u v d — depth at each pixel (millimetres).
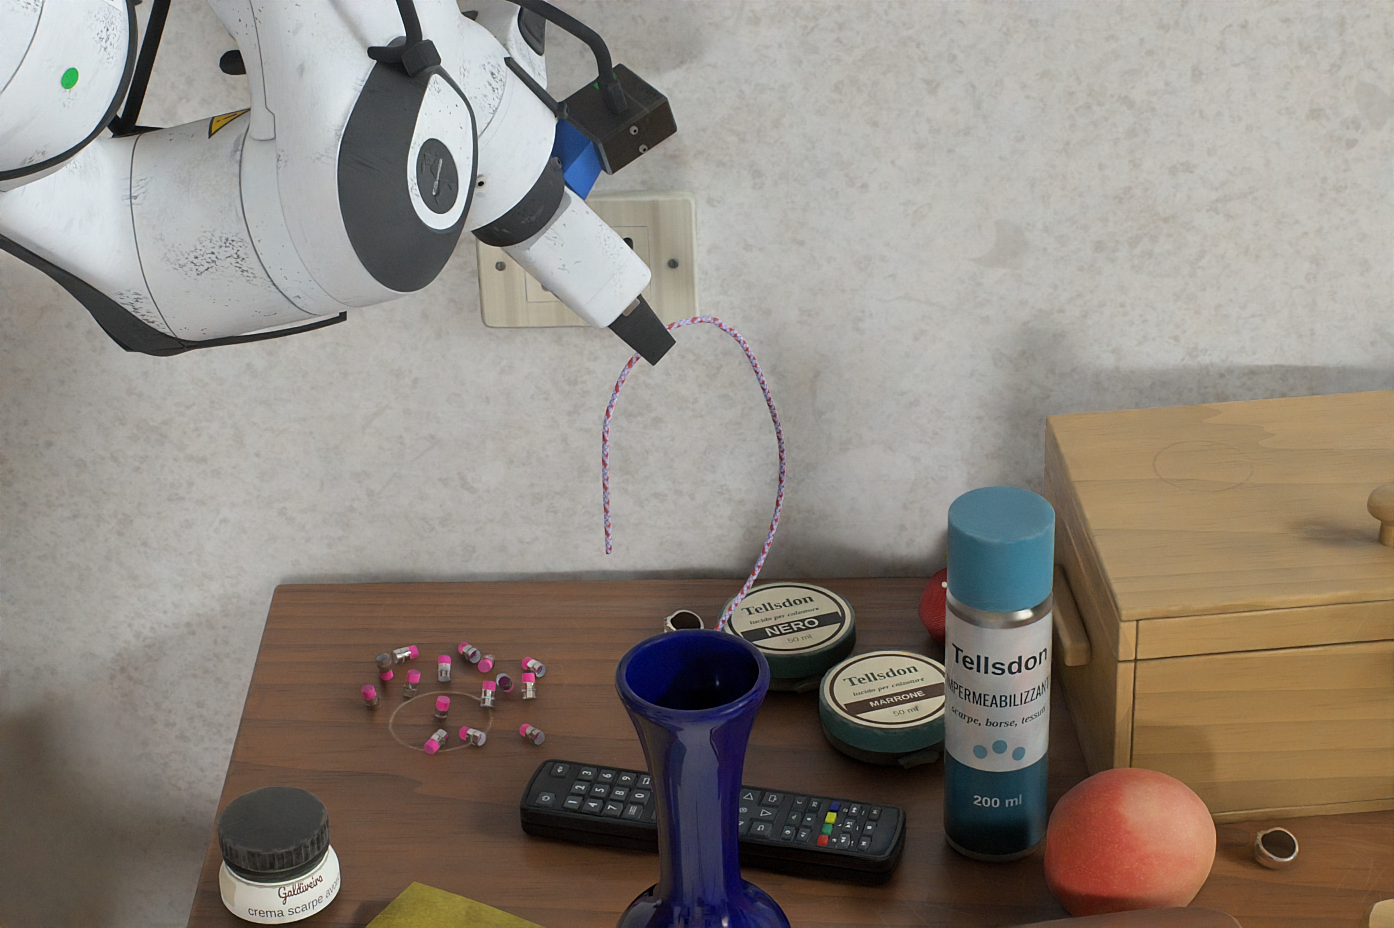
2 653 1853
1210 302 1712
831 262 1706
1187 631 1525
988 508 1494
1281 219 1685
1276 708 1554
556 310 1715
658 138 1517
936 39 1637
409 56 1336
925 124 1662
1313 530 1571
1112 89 1649
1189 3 1623
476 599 1785
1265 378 1736
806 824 1565
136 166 1362
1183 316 1717
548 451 1772
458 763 1652
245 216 1333
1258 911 1529
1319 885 1544
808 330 1727
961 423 1755
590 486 1783
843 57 1643
